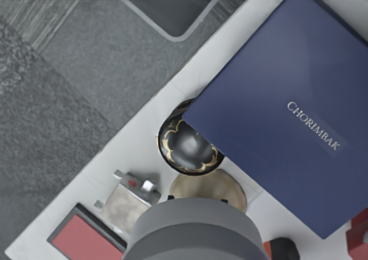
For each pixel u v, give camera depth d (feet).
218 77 0.994
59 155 5.356
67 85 4.986
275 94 0.973
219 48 1.369
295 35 0.917
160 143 1.367
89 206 1.722
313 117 0.966
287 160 1.019
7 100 5.282
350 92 0.927
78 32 4.723
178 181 1.544
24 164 5.556
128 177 1.583
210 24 4.320
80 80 4.919
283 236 1.539
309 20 0.899
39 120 5.256
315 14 0.892
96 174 1.659
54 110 5.149
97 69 4.816
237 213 0.815
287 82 0.956
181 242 0.620
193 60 1.405
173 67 4.577
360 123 0.944
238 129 1.025
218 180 1.490
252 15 1.307
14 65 5.083
